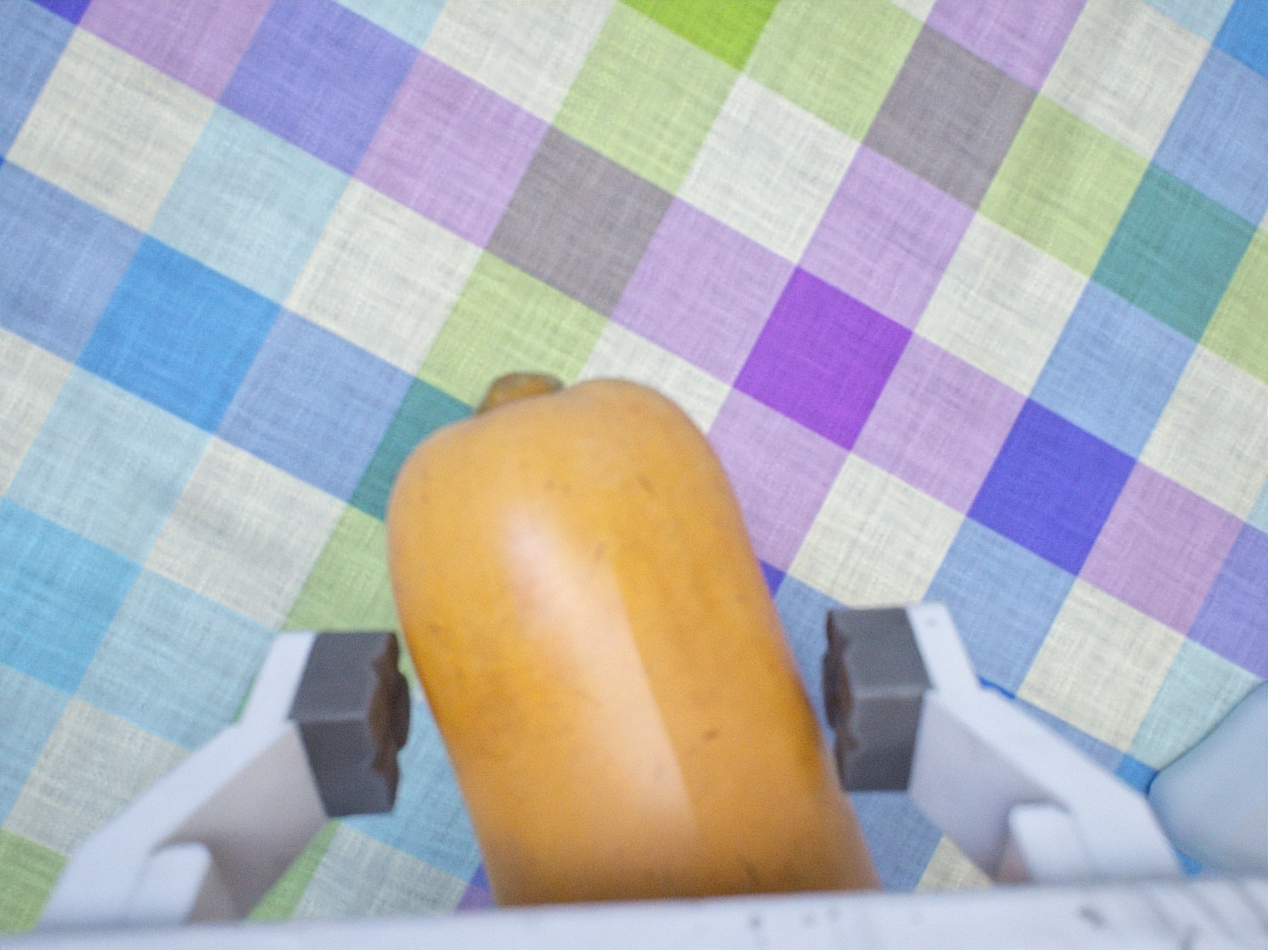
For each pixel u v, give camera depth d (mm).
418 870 259
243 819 112
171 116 246
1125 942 81
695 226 261
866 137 265
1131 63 273
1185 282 276
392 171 252
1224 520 280
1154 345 276
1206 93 275
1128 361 275
